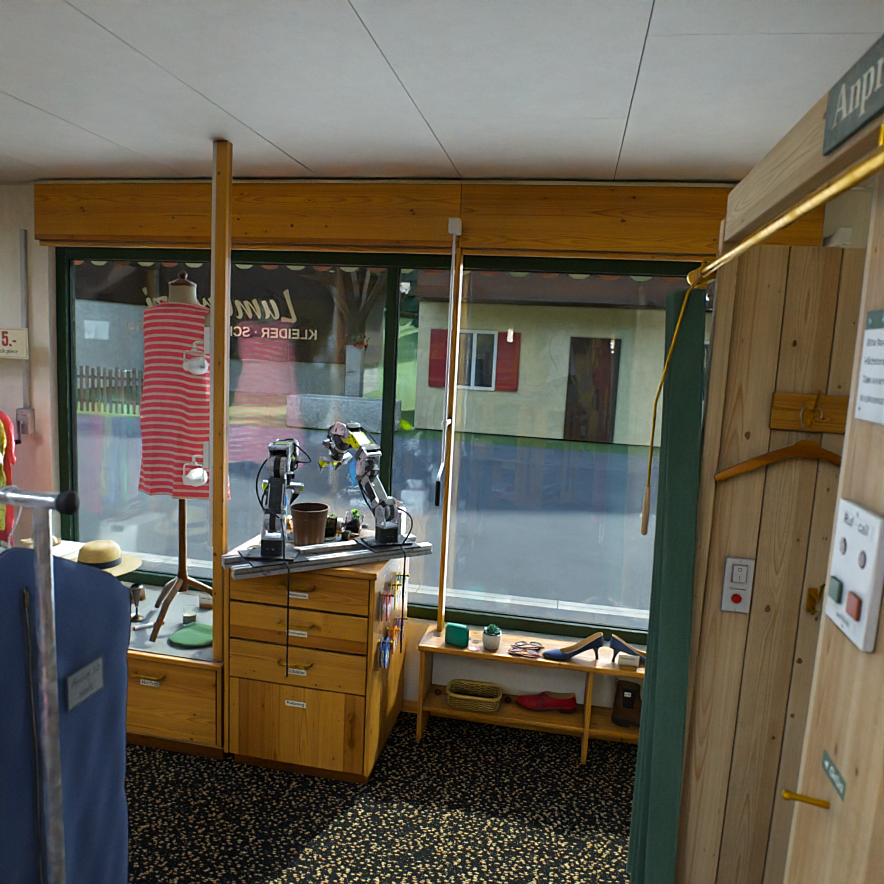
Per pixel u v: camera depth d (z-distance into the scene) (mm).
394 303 3154
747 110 1946
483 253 2933
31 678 1040
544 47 1619
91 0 1478
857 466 841
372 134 2368
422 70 1793
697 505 1790
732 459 1839
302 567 2536
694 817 1975
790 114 1954
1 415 3259
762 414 1812
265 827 2466
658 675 1856
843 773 808
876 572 745
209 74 1882
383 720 2867
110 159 2861
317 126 2307
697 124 2089
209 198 3115
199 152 2695
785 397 1782
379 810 2594
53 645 1025
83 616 1161
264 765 2818
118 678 1279
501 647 3036
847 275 1734
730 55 1601
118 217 3208
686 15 1425
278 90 1987
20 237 3383
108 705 1254
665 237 2779
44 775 1043
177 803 2566
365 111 2135
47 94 2092
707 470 1836
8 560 1007
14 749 1021
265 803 2597
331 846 2390
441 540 3118
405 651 3288
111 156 2811
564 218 2842
